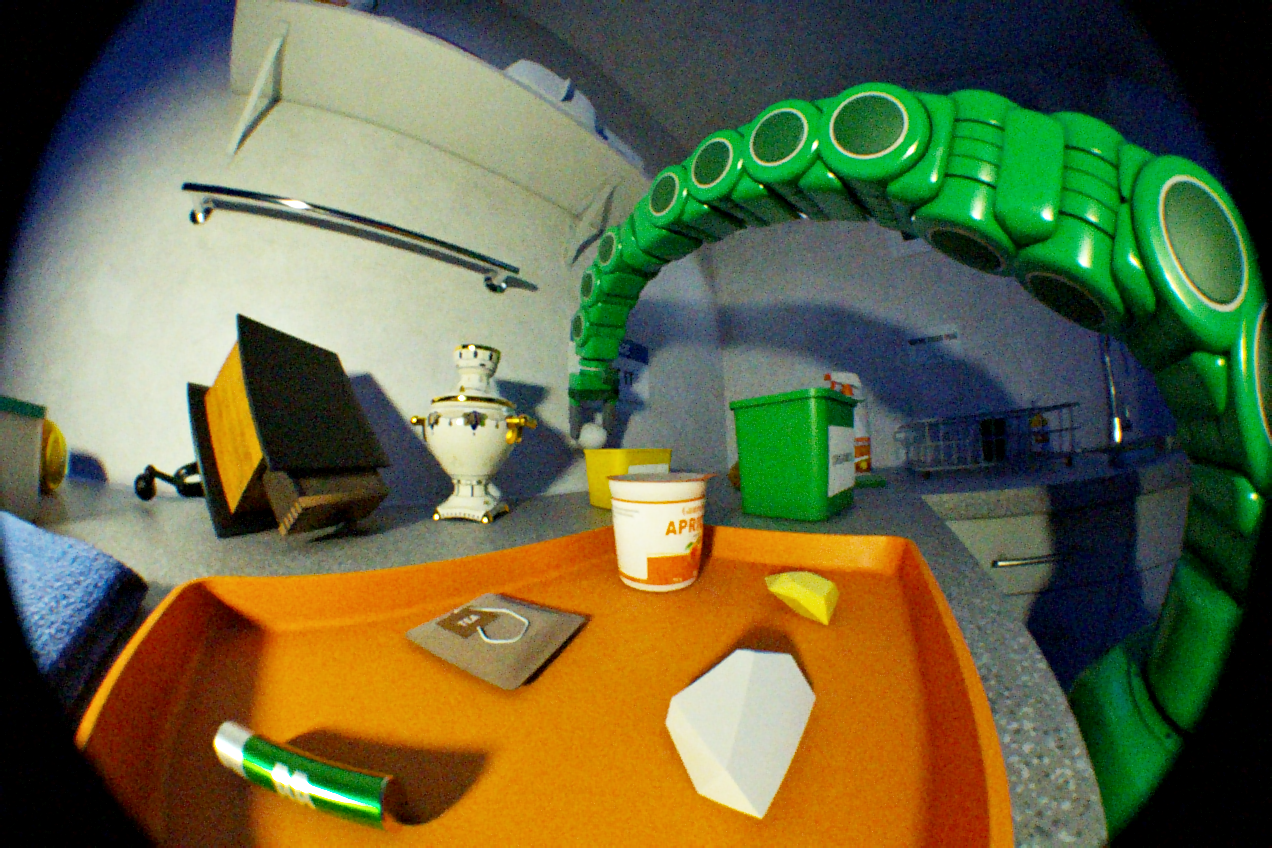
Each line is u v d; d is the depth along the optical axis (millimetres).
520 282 590
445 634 96
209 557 78
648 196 347
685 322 1076
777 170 197
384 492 250
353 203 334
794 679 66
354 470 227
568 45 736
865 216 200
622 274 462
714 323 1264
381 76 238
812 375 1019
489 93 346
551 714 68
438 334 461
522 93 360
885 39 455
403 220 406
